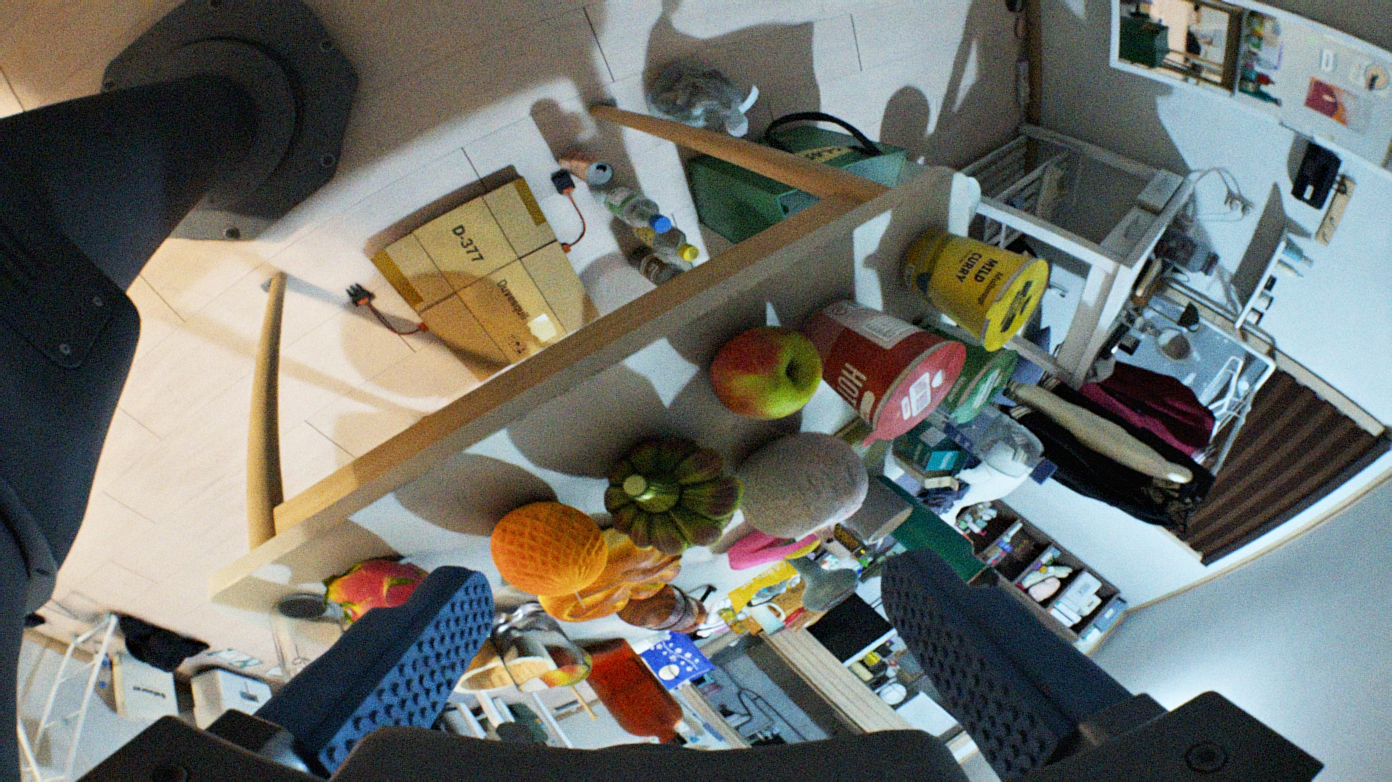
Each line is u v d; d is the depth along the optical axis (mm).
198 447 815
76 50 324
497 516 367
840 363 386
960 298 401
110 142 162
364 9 604
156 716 720
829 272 404
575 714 3352
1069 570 3194
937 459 638
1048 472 481
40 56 278
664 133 745
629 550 433
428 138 806
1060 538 3258
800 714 4140
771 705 4297
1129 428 1269
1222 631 1259
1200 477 1182
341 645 63
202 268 677
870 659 3636
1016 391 1503
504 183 917
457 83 774
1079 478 1278
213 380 783
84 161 134
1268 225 1058
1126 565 2632
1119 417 1300
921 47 1257
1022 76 1549
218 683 1029
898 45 1212
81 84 364
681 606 522
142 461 731
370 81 688
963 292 398
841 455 449
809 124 1229
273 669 1295
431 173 847
